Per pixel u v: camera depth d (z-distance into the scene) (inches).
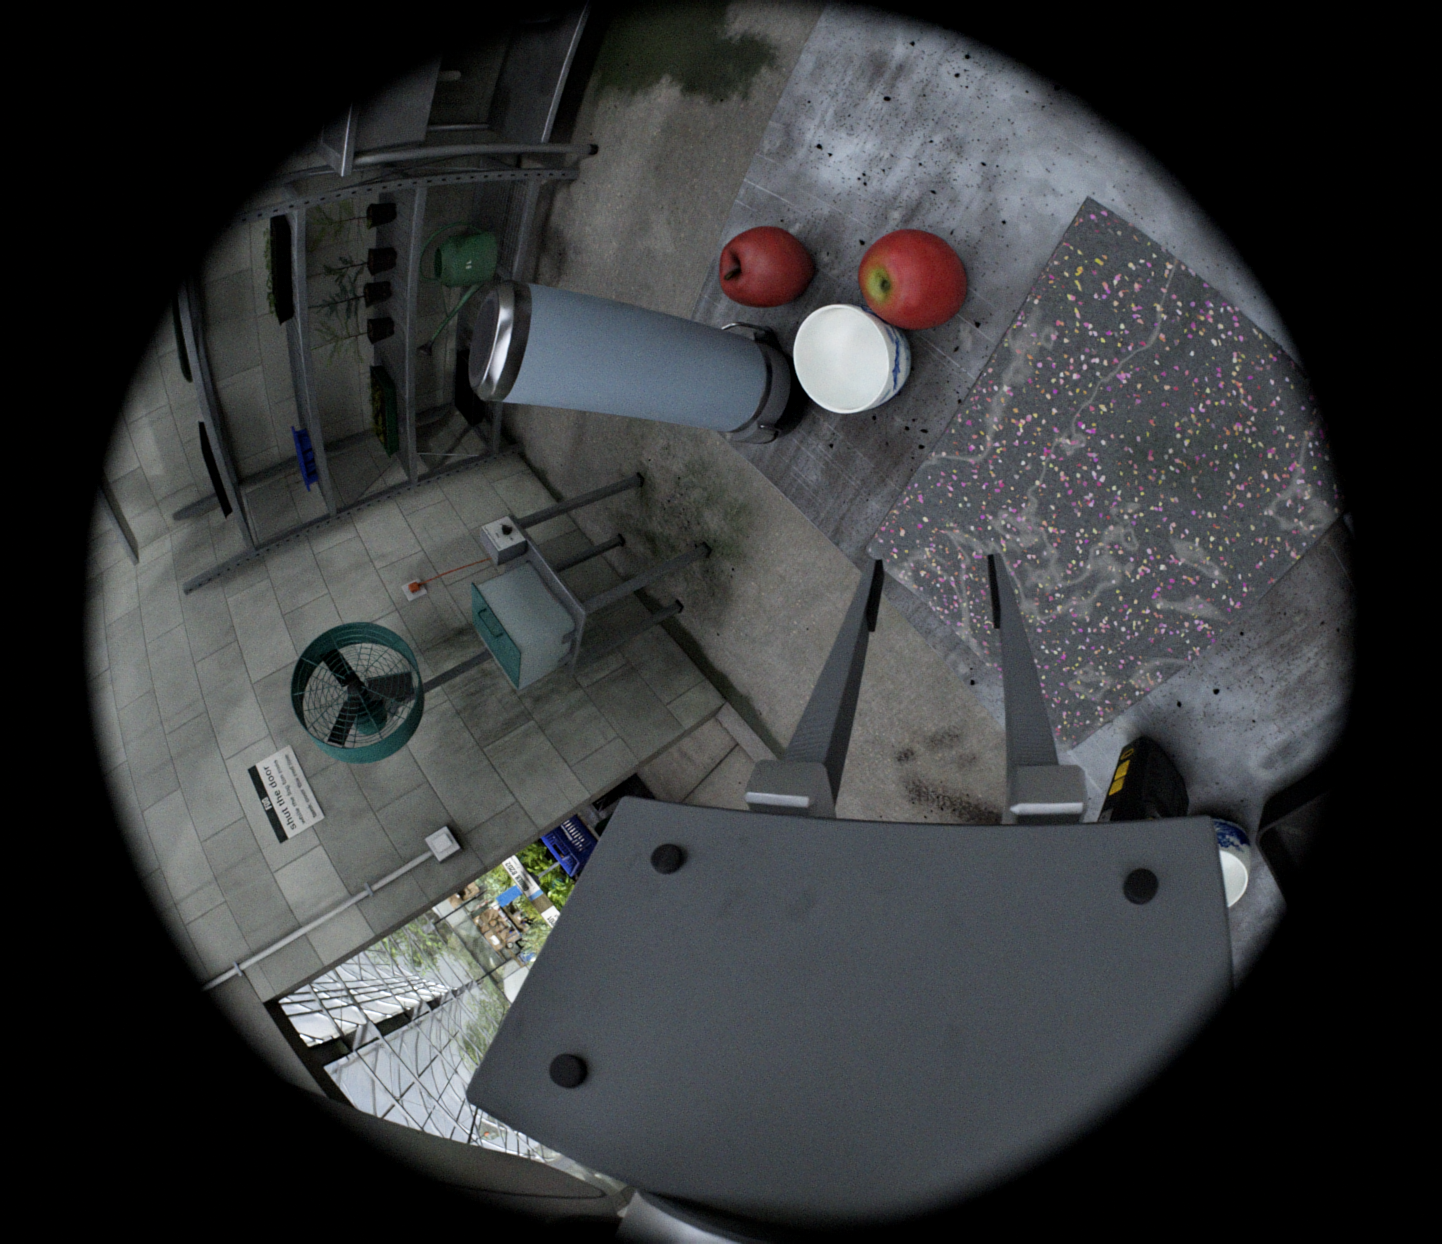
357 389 82.34
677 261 57.65
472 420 92.31
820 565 64.12
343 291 58.69
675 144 48.86
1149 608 12.11
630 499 84.48
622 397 13.71
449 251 64.21
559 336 11.66
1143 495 11.15
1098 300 9.77
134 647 54.96
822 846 3.65
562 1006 3.03
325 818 58.05
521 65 46.15
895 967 2.78
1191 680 11.88
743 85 39.64
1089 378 10.92
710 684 90.25
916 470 15.84
